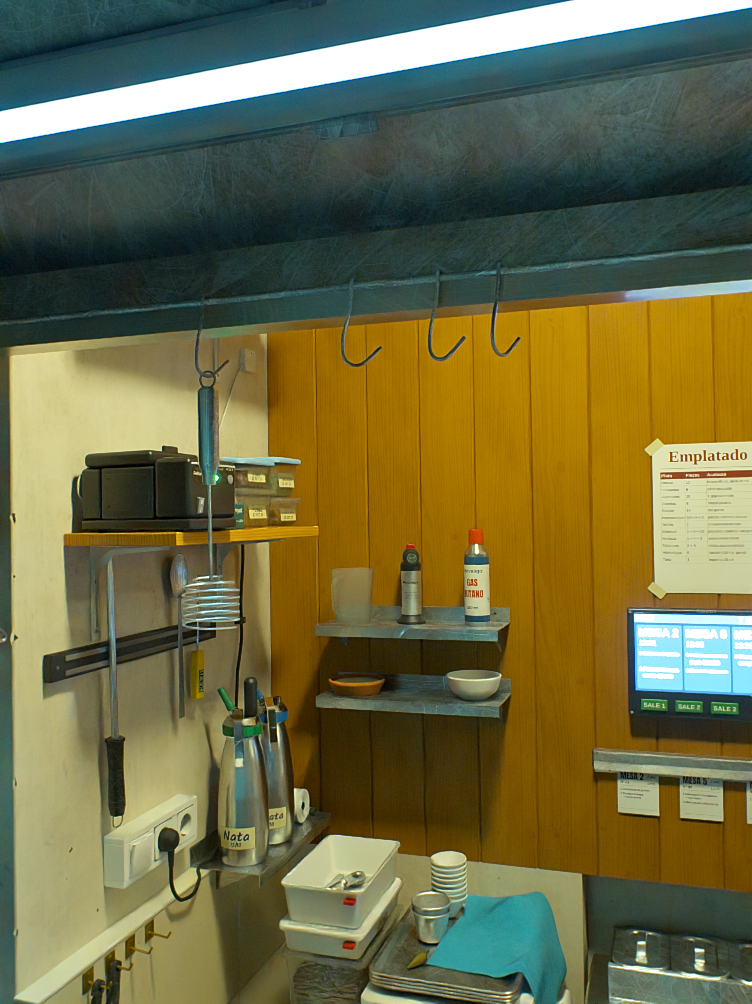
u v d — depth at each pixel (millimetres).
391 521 1967
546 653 1856
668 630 1751
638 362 1804
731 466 1745
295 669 2036
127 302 1044
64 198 978
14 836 1259
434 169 870
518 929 1701
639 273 817
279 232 968
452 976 1570
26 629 1288
